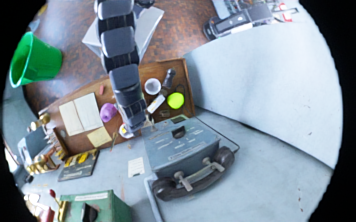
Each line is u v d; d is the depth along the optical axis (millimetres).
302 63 113
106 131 578
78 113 475
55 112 396
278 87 250
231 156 260
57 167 392
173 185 228
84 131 516
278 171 195
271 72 257
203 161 294
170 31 1302
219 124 598
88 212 109
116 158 491
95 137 557
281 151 253
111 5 72
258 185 198
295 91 180
